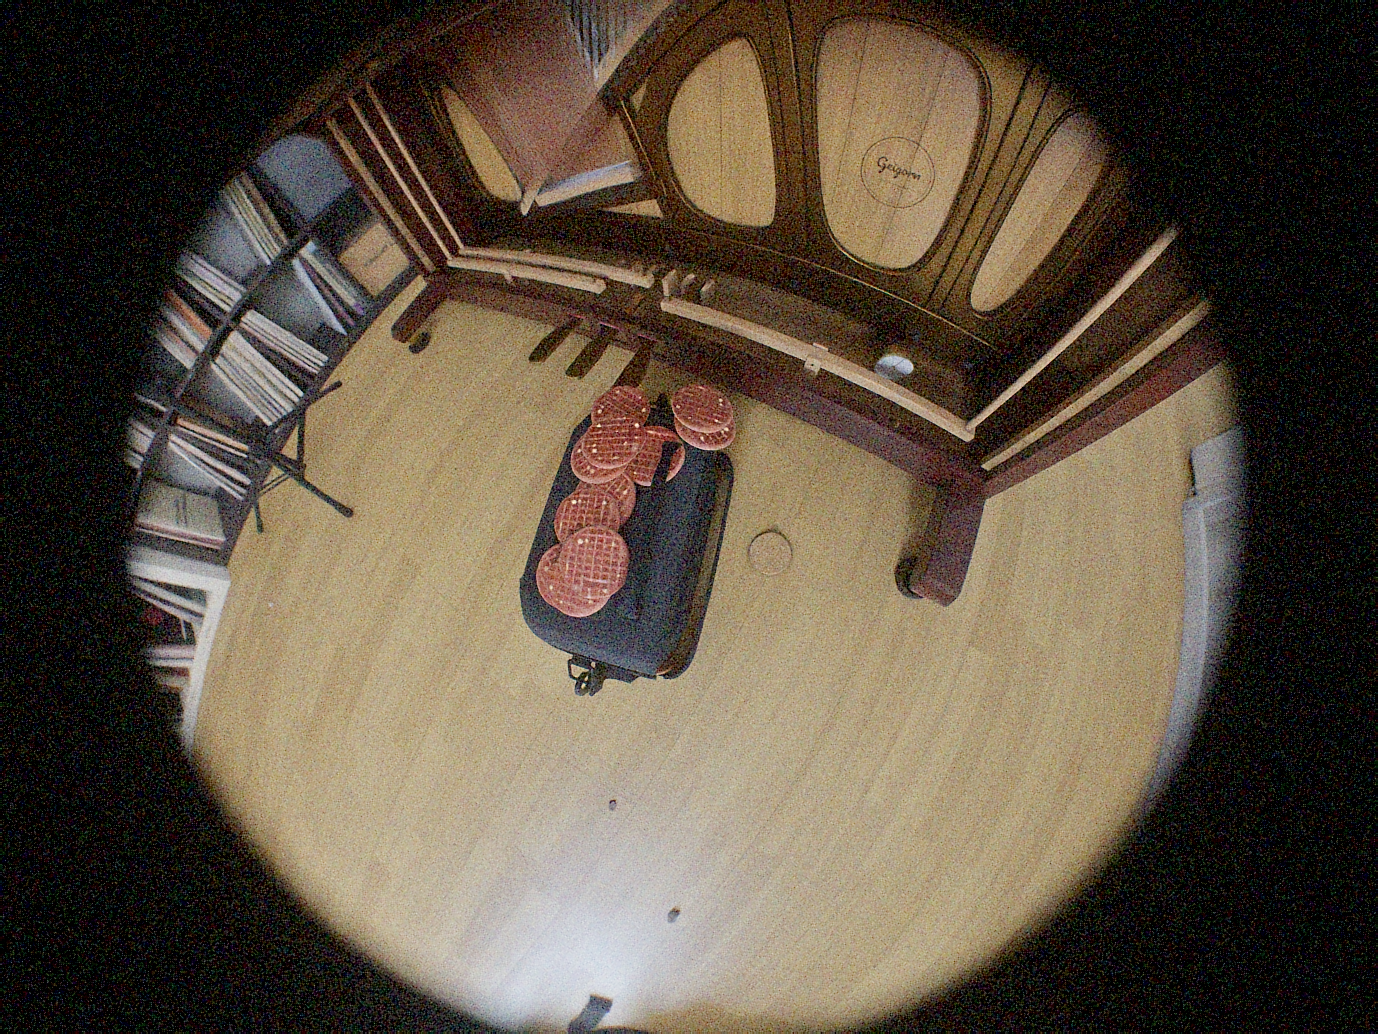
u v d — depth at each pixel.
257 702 0.468
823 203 0.398
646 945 0.316
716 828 0.397
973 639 0.453
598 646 0.306
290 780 0.402
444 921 0.316
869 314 0.524
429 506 0.607
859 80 0.224
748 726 0.450
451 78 0.308
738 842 0.385
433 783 0.428
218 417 0.570
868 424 0.458
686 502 0.339
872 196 0.361
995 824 0.330
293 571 0.586
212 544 0.560
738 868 0.368
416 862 0.364
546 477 0.605
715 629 0.502
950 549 0.414
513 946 0.306
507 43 0.247
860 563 0.515
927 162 0.275
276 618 0.546
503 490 0.604
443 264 0.712
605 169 0.459
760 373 0.491
